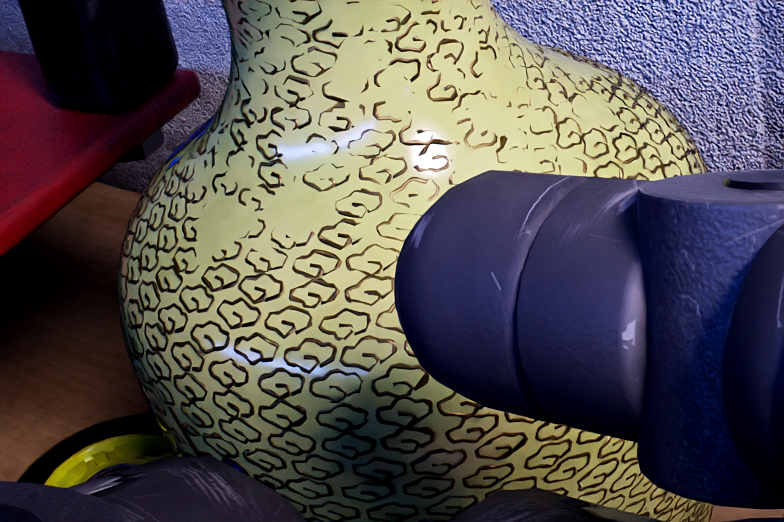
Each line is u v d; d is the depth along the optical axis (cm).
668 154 18.2
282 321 15.4
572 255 8.6
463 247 9.2
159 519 9.0
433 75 16.6
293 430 15.1
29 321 37.8
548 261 8.7
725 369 7.1
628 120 18.5
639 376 8.1
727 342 7.1
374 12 16.0
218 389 15.5
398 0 16.1
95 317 37.7
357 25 16.1
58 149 24.8
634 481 16.7
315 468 15.2
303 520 10.4
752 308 7.0
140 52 26.1
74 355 35.8
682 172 18.1
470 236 9.3
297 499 15.6
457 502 15.4
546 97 17.9
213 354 15.6
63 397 33.8
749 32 30.4
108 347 36.0
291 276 15.7
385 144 16.3
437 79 16.6
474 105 16.8
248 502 9.8
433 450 15.0
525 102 17.5
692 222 7.7
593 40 32.8
